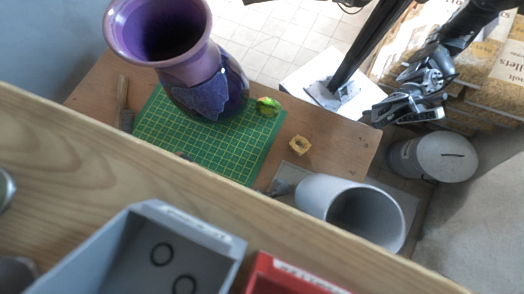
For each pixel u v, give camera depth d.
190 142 0.598
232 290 0.166
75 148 0.193
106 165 0.189
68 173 0.188
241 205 0.180
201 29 0.318
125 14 0.290
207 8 0.274
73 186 0.186
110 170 0.188
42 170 0.189
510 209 0.938
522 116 0.942
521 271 0.816
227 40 1.644
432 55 0.449
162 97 0.630
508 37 0.977
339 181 0.334
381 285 0.165
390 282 0.166
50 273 0.113
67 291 0.132
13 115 0.201
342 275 0.167
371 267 0.168
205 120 0.463
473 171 1.055
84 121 0.199
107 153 0.192
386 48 1.261
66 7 0.670
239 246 0.157
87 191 0.185
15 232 0.179
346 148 0.590
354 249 0.171
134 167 0.189
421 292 0.164
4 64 0.608
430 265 1.153
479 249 0.974
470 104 1.034
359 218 0.403
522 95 0.914
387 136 1.454
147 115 0.618
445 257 1.097
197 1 0.284
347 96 1.005
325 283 0.157
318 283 0.152
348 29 1.648
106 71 0.655
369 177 1.395
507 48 0.963
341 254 0.170
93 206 0.182
